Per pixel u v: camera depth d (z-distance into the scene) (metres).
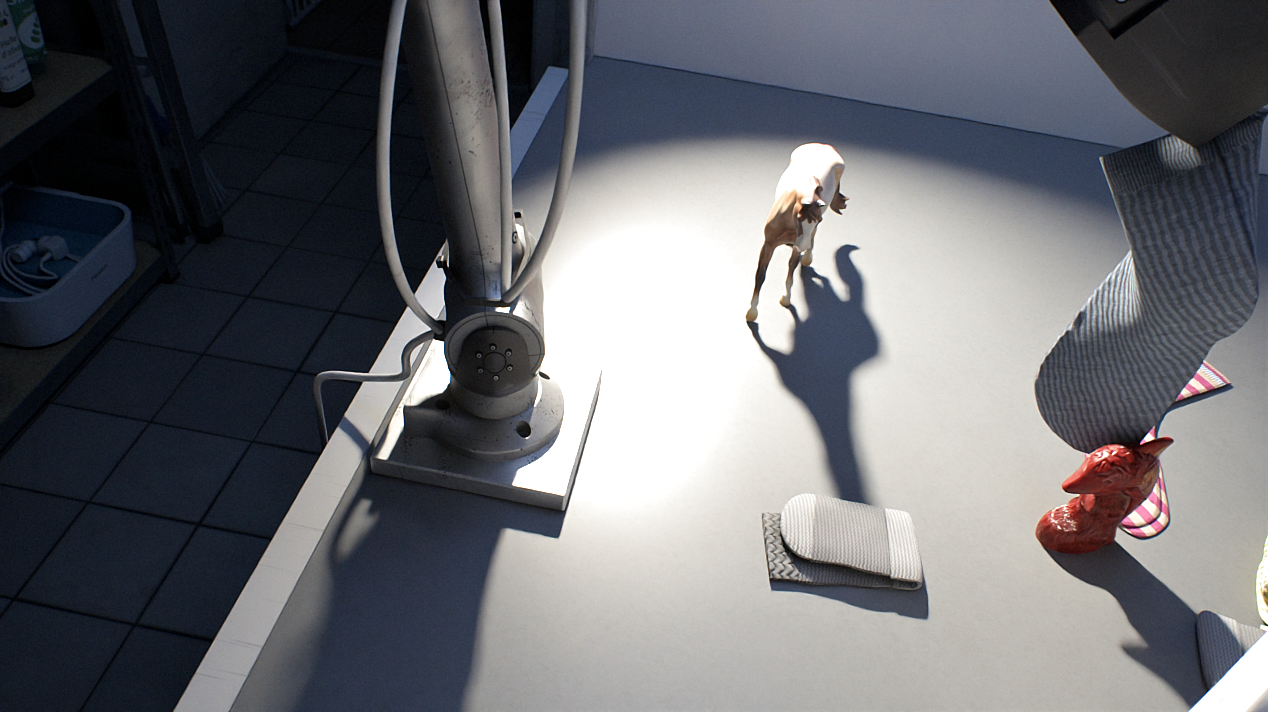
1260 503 0.736
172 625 1.407
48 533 1.506
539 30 2.762
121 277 1.852
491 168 0.548
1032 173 1.132
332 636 0.563
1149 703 0.587
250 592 0.583
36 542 1.490
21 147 1.499
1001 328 0.879
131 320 1.917
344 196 2.352
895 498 0.699
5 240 1.877
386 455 0.656
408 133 2.631
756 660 0.582
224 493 1.607
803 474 0.708
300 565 0.603
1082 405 0.664
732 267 0.908
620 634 0.586
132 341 1.873
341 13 3.226
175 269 2.024
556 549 0.631
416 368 0.752
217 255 2.113
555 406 0.692
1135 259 0.550
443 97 0.510
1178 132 0.495
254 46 2.700
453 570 0.609
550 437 0.680
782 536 0.646
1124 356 0.613
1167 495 0.732
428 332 0.639
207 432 1.711
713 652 0.583
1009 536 0.682
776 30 1.194
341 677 0.544
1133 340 0.597
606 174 1.018
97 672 1.337
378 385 0.736
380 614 0.578
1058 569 0.663
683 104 1.171
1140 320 0.581
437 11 0.478
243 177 2.371
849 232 0.981
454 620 0.581
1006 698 0.580
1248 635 0.616
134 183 2.299
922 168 1.109
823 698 0.567
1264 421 0.816
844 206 0.950
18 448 1.631
